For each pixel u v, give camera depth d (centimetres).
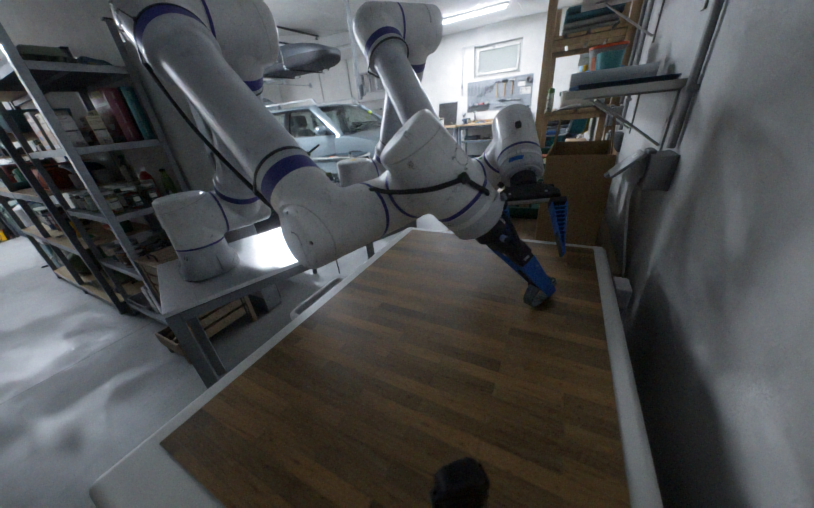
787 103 33.7
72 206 332.9
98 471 118.8
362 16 81.7
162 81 148.7
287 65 483.3
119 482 34.2
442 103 691.1
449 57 640.5
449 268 72.0
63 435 135.5
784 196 31.9
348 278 72.8
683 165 59.3
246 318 205.5
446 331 51.7
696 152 54.5
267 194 41.8
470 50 615.7
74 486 114.5
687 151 58.5
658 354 56.8
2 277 321.2
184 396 148.9
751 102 40.4
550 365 42.9
